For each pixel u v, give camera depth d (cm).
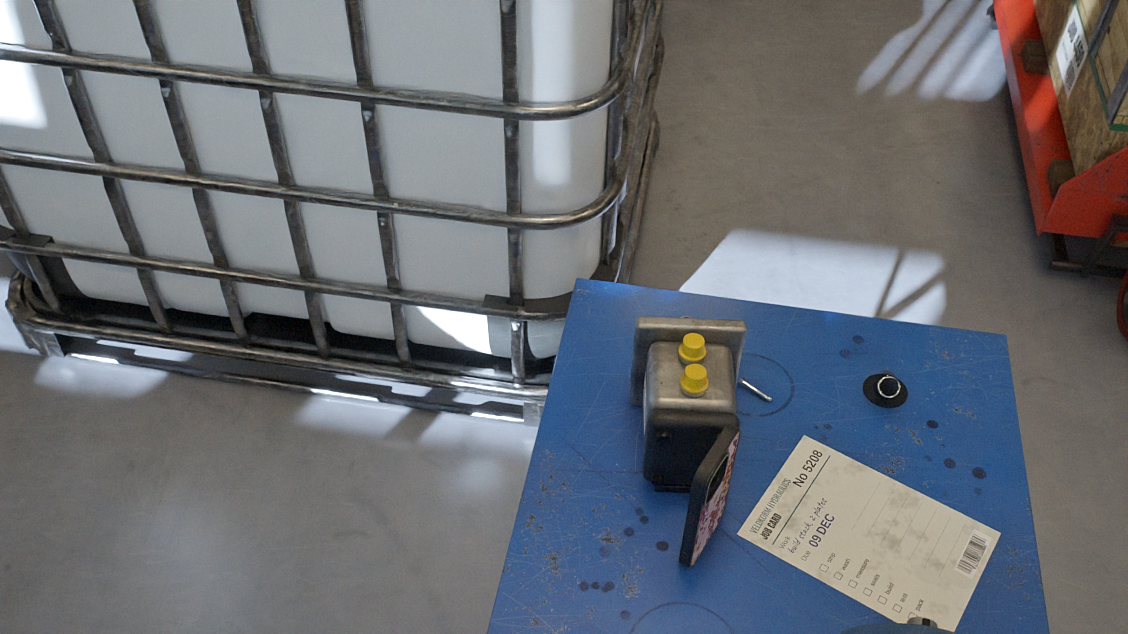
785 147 272.4
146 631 177.7
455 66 154.2
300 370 218.0
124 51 162.7
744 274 239.5
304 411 210.6
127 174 176.5
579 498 106.1
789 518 104.7
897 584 99.7
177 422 208.3
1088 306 233.8
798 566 100.9
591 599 98.4
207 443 204.8
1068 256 245.0
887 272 240.5
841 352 120.2
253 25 153.0
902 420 113.5
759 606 98.1
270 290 198.0
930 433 112.4
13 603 180.9
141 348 221.6
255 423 208.3
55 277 204.1
